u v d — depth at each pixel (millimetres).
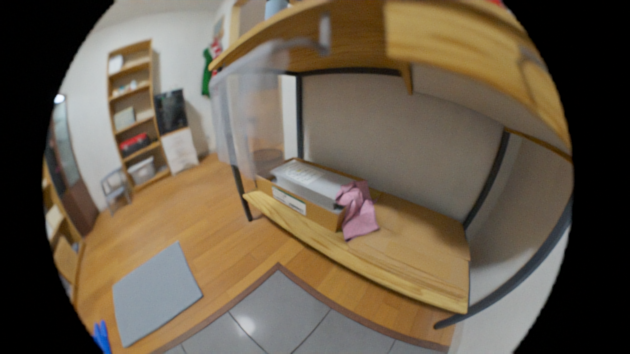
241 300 445
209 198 1024
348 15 147
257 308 424
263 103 1215
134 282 302
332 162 918
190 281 451
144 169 1045
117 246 415
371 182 801
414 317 332
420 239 410
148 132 1090
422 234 427
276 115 1262
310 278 556
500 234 238
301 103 845
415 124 525
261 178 710
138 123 852
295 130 995
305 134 956
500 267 164
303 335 343
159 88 986
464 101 230
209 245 661
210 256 604
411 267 337
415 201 663
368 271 390
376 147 699
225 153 1928
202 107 1610
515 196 190
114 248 386
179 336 216
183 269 493
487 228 350
